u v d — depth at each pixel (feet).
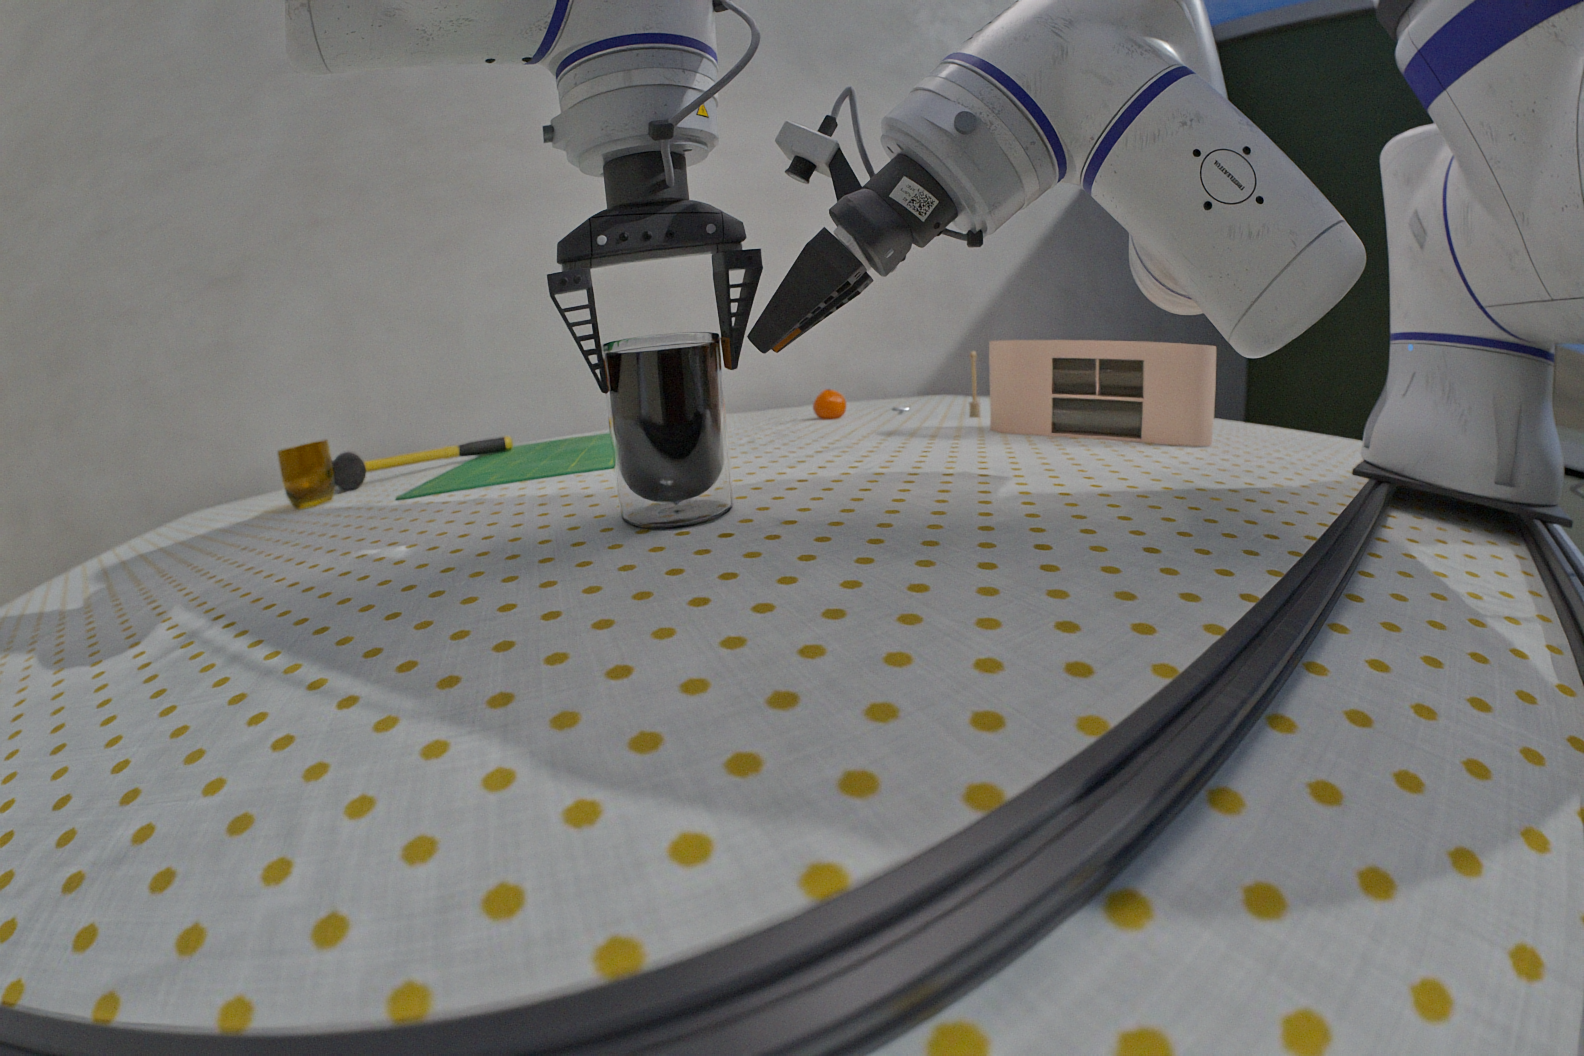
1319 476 1.243
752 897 0.294
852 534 1.006
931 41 4.212
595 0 0.621
